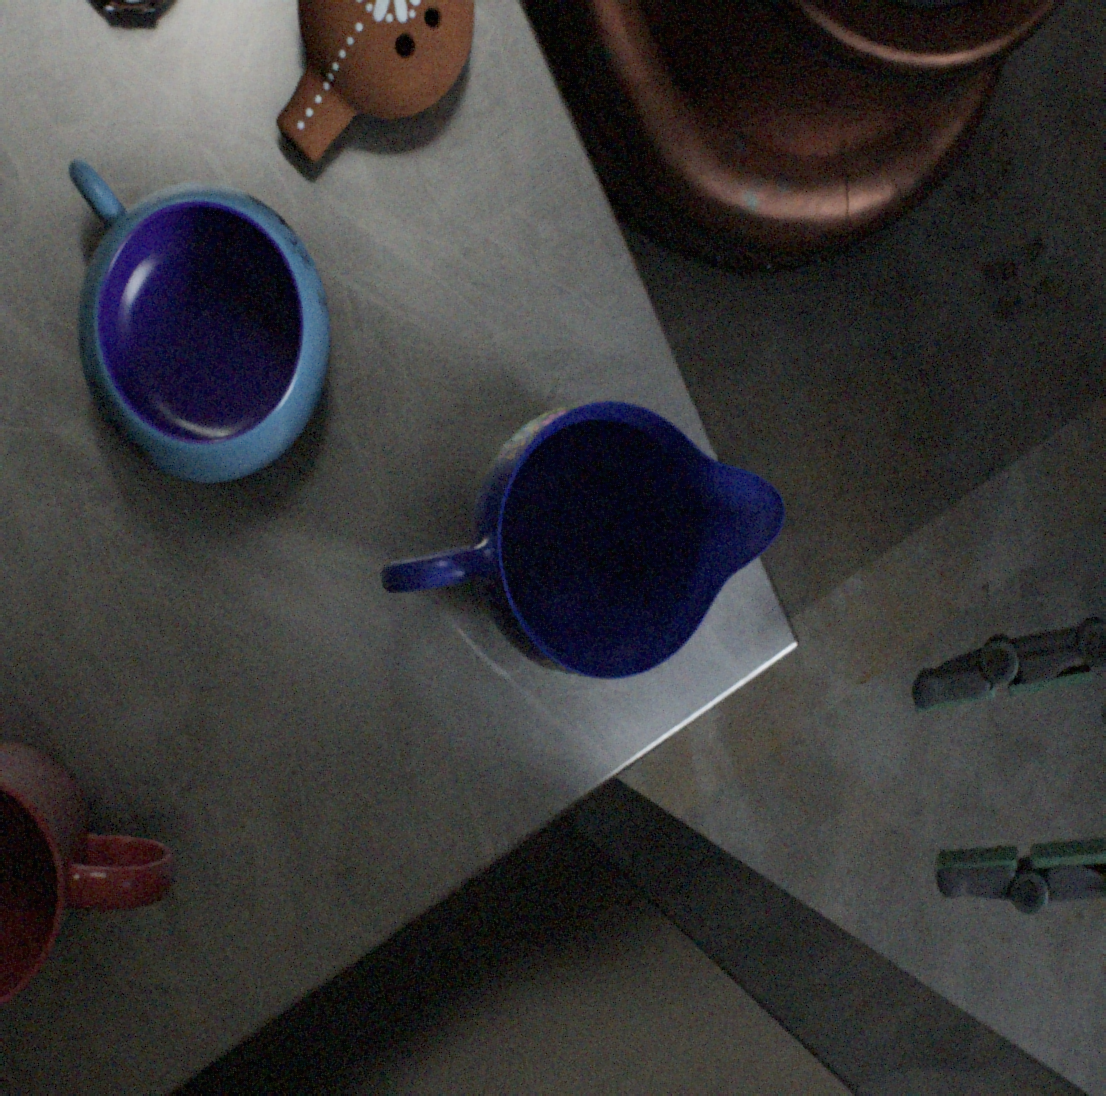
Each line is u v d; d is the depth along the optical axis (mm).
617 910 819
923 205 1695
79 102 659
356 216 682
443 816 693
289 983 681
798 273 1668
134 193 663
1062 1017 1740
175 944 671
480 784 696
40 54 655
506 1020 769
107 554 663
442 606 692
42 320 657
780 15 1196
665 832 891
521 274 697
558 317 701
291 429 630
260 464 635
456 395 692
